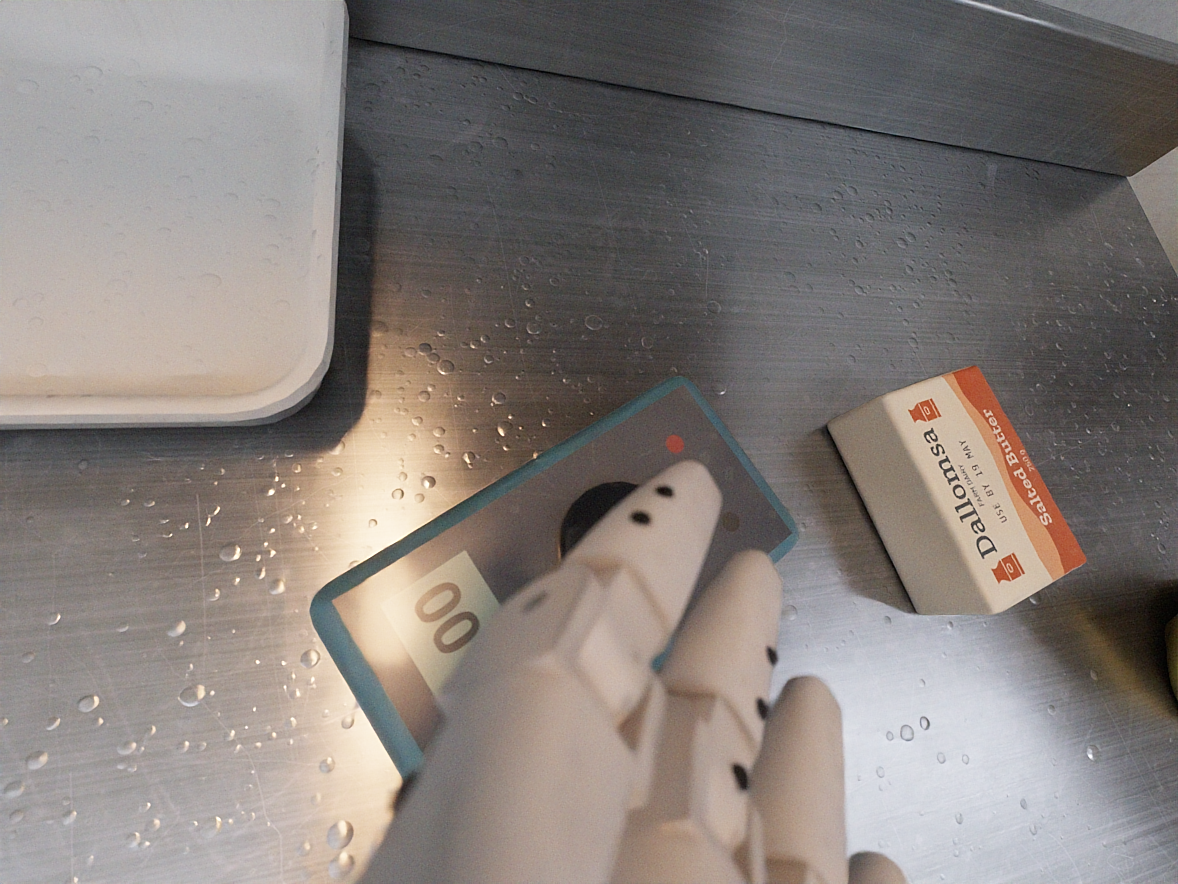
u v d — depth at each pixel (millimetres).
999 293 328
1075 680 249
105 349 181
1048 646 251
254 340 195
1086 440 306
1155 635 272
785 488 240
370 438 198
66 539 164
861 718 214
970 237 339
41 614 156
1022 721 234
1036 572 212
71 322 181
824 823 60
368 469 194
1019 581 209
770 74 298
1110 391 326
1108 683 254
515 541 164
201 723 158
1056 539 221
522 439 214
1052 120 353
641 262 260
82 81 210
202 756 156
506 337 227
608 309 246
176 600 166
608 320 244
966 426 228
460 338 221
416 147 246
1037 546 217
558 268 245
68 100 206
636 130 289
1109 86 332
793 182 310
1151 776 243
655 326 250
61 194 194
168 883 145
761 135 316
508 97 271
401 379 208
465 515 164
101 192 198
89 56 213
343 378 202
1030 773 227
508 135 263
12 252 183
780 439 248
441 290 226
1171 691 262
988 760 224
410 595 151
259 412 150
